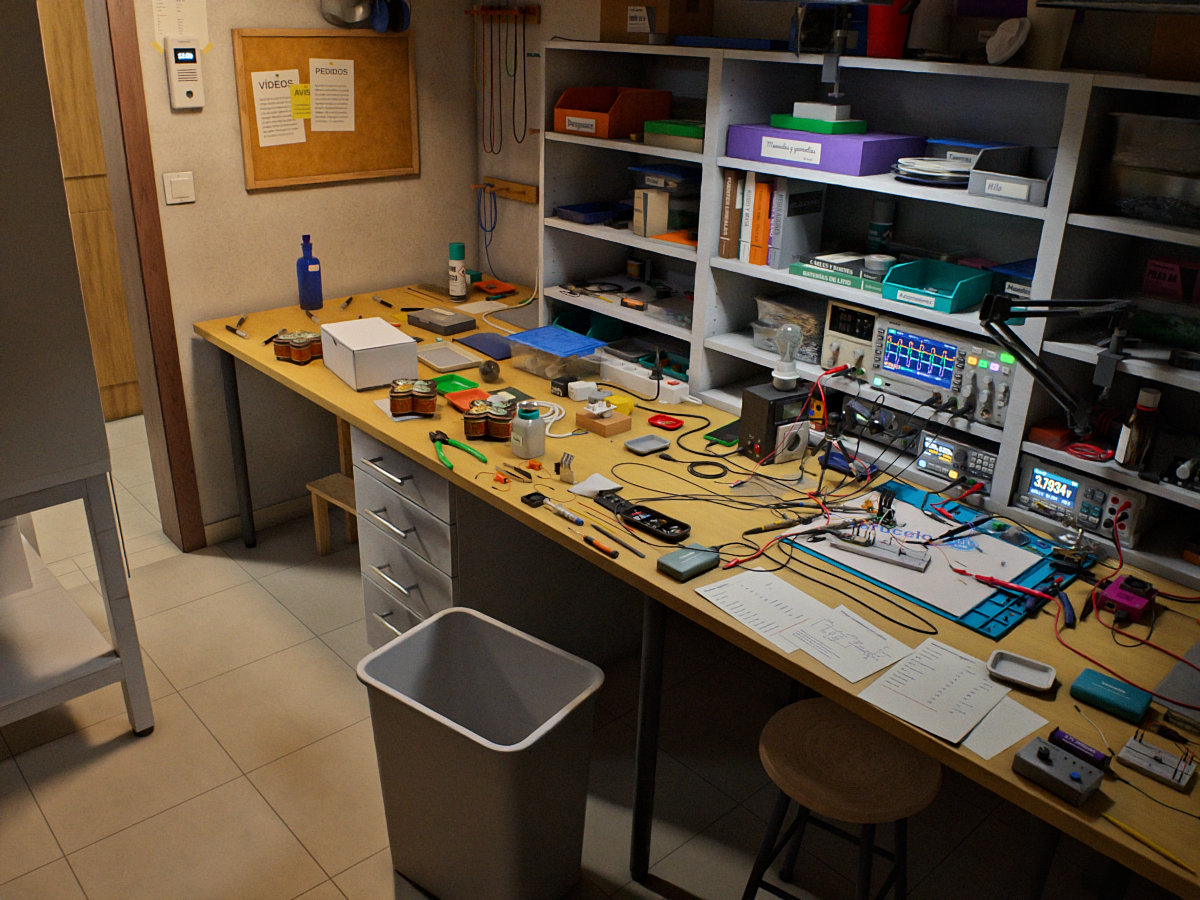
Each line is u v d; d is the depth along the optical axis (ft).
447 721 5.515
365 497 7.932
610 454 6.945
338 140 10.066
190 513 10.281
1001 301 4.801
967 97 6.868
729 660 8.939
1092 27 6.209
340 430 10.186
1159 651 4.873
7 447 6.305
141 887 6.356
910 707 4.422
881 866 6.738
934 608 5.185
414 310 10.102
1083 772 3.921
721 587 5.334
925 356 6.431
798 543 5.786
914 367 6.513
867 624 5.034
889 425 6.237
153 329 9.417
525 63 10.322
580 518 6.040
